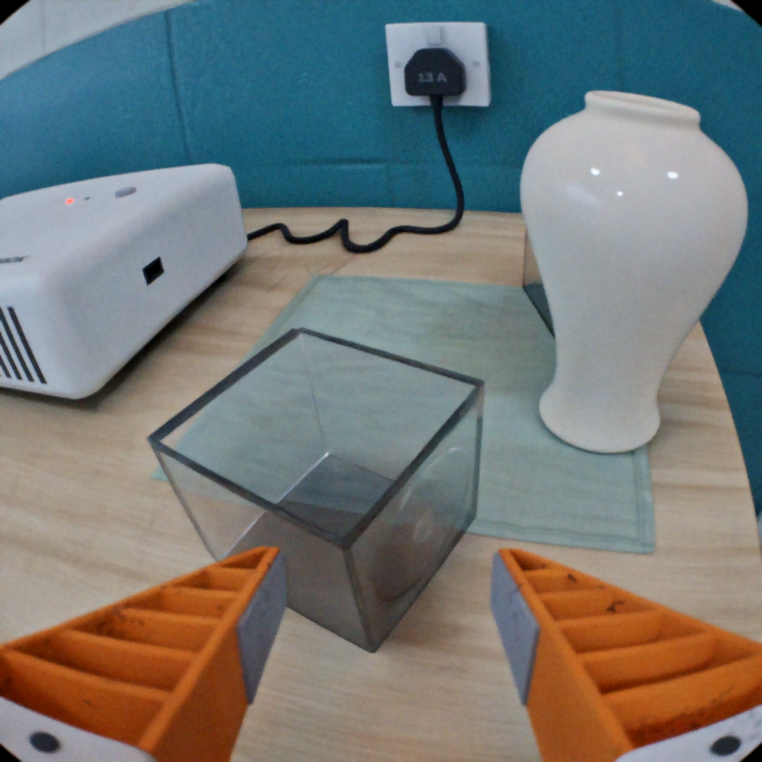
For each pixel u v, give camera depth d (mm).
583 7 369
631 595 94
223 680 77
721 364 566
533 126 467
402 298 389
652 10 345
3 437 294
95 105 549
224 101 521
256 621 98
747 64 342
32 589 204
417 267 431
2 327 265
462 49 408
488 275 412
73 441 287
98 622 83
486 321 356
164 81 516
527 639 91
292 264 454
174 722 55
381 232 499
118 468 268
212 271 391
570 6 372
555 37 400
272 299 405
